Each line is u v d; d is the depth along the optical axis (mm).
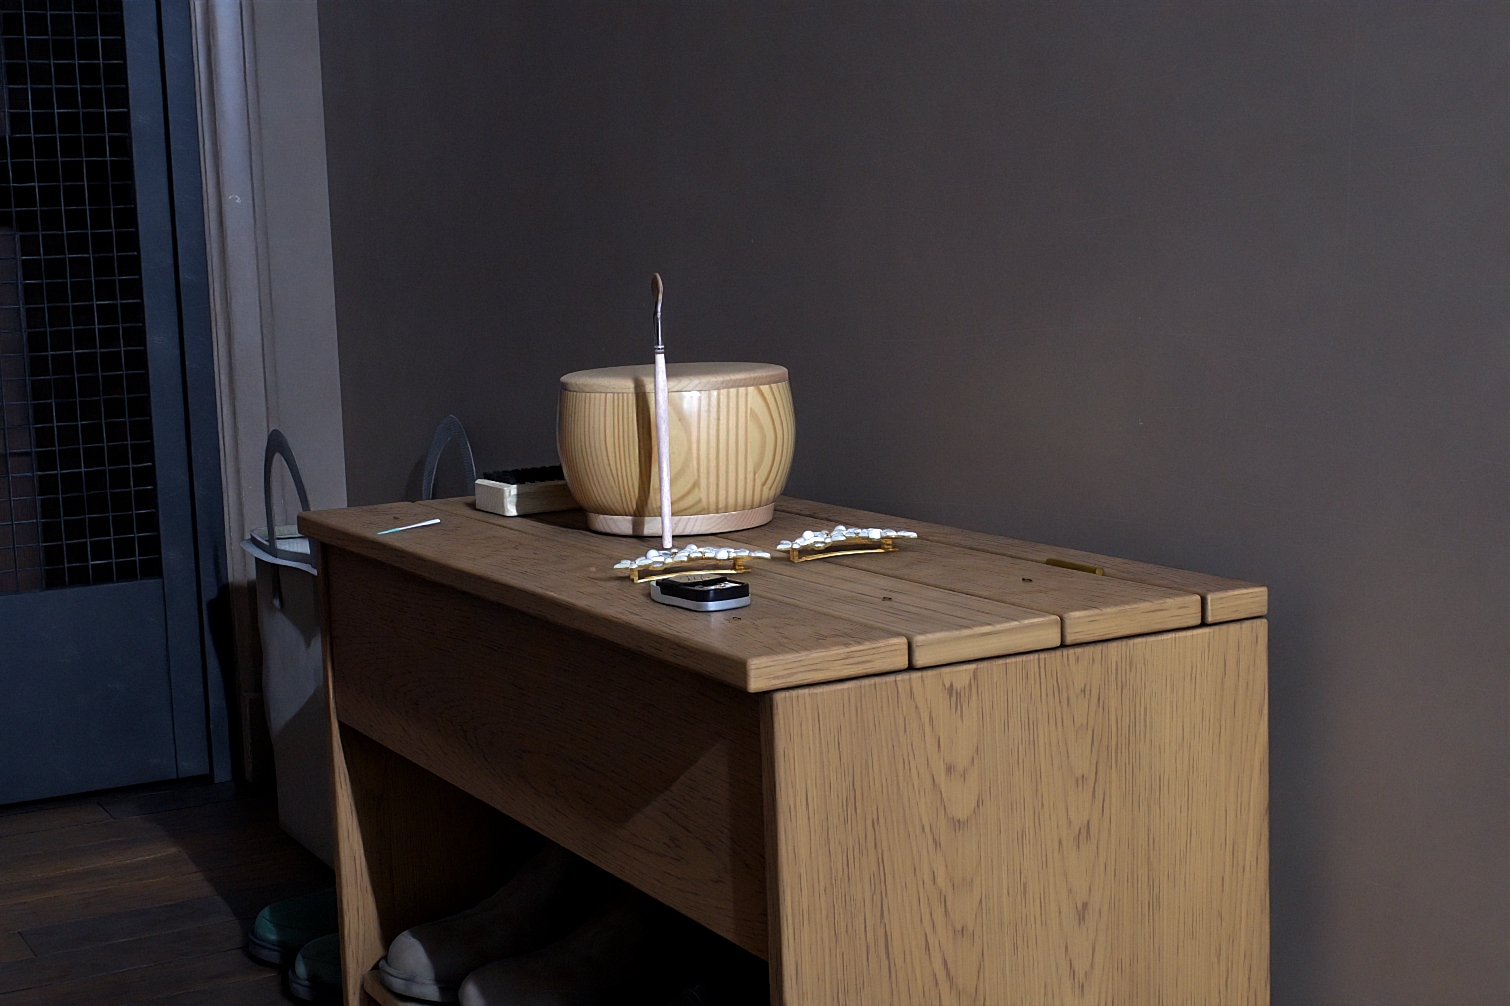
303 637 2312
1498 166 1105
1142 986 1225
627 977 1605
